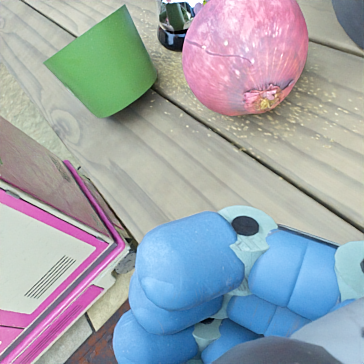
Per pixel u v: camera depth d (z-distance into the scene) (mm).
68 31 413
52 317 990
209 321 72
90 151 273
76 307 1029
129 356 65
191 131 233
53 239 827
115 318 1076
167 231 54
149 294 52
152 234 55
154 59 295
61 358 1098
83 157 274
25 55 426
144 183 230
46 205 766
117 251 994
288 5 161
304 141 190
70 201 932
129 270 1114
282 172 189
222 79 169
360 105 185
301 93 207
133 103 278
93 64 219
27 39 449
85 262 947
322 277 50
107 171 253
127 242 1117
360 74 194
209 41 165
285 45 161
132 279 65
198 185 209
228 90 172
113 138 268
